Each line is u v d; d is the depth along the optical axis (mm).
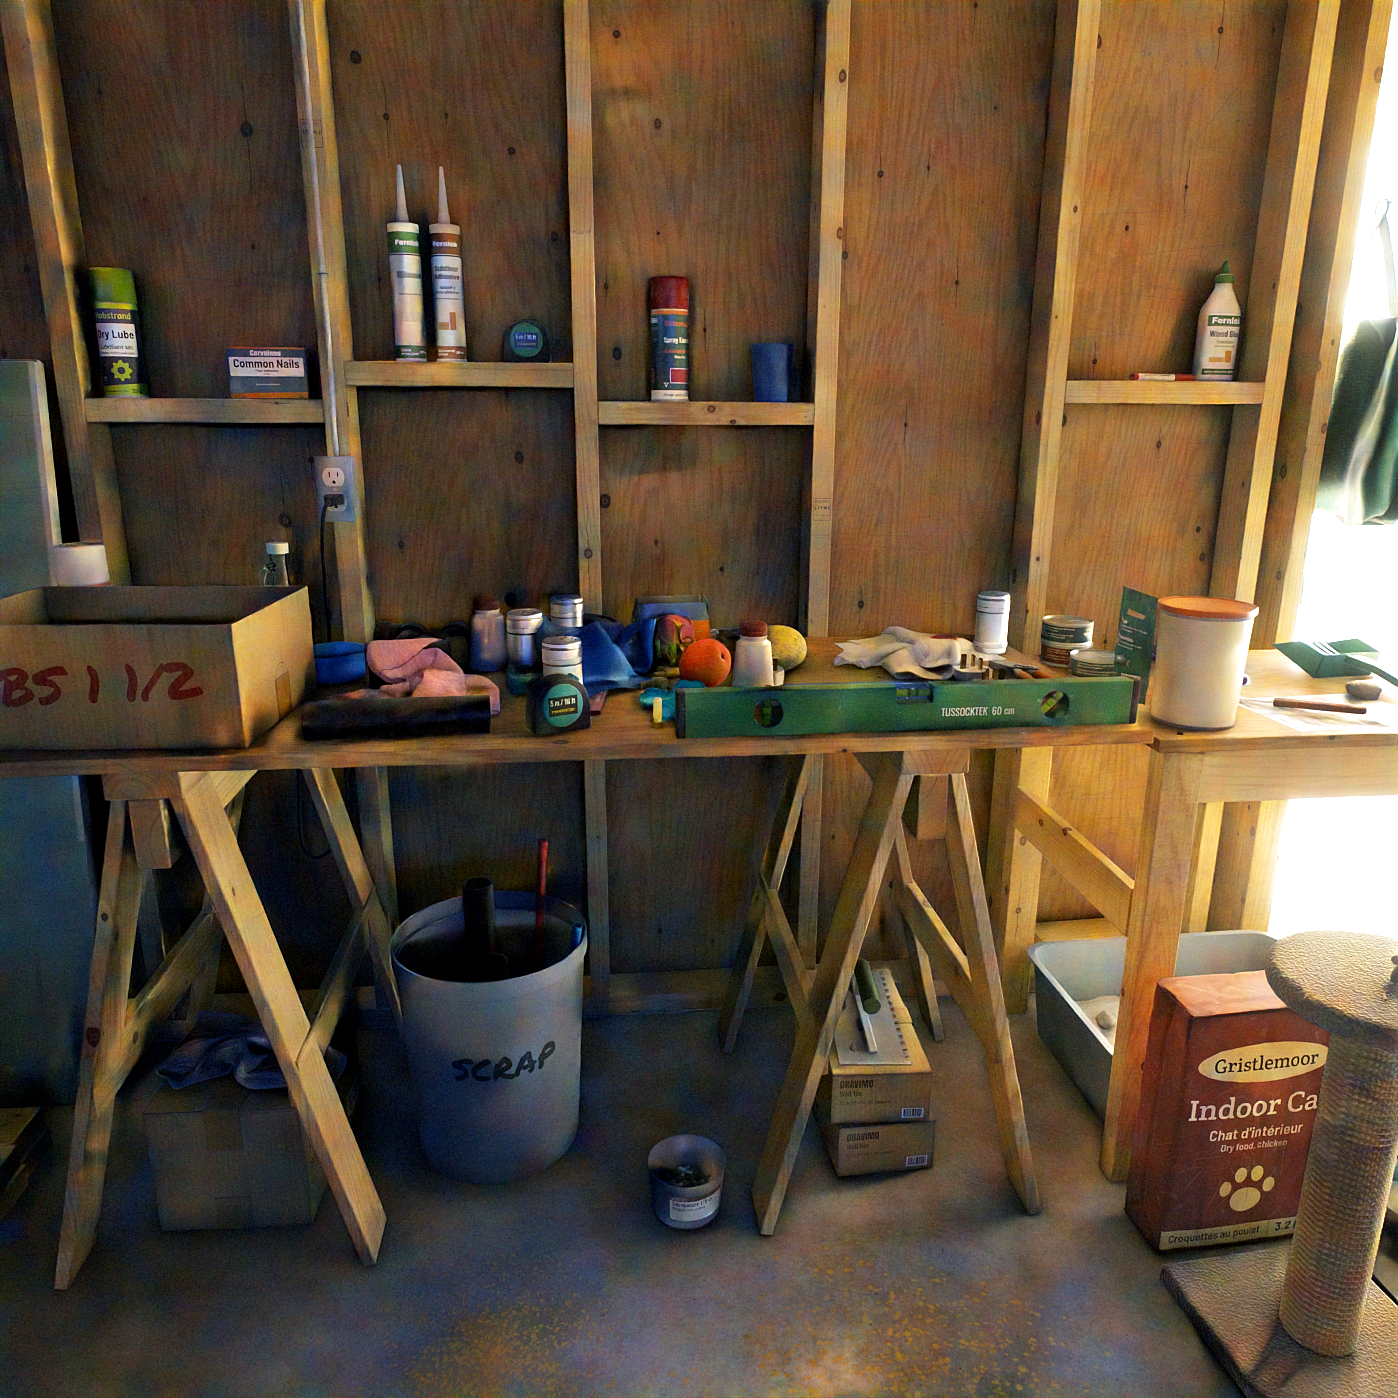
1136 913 1543
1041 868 2203
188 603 1474
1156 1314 1407
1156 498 2016
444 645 1527
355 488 1744
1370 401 1893
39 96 1574
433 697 1311
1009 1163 1619
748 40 1733
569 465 1882
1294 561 1986
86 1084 1354
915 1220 1567
